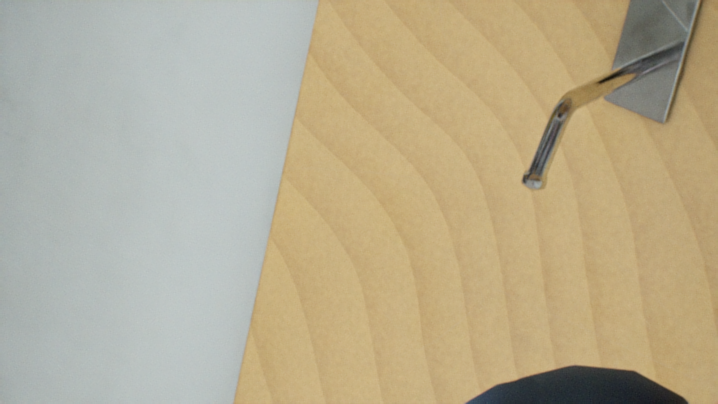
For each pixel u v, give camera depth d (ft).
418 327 2.418
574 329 2.315
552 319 2.326
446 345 2.405
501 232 2.332
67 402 2.784
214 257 2.602
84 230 2.697
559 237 2.297
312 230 2.460
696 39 2.160
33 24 2.658
